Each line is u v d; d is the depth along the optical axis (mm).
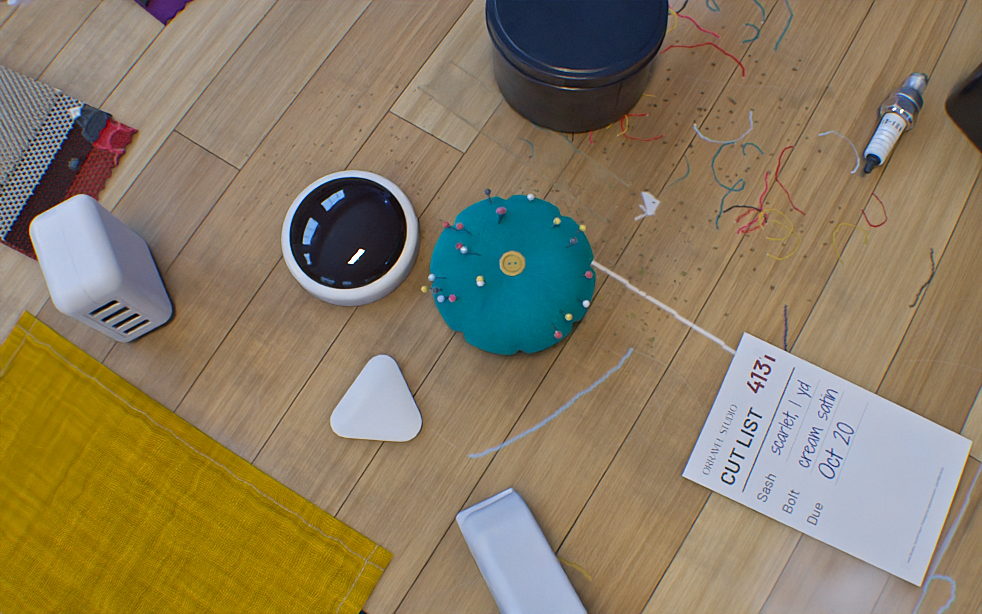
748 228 416
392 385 390
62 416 393
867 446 388
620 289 408
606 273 410
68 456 388
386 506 384
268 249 415
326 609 371
